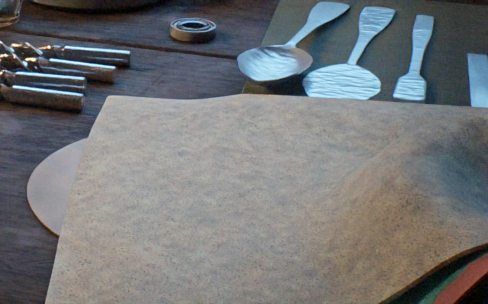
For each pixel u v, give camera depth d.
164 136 0.646
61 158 0.634
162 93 0.730
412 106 0.685
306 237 0.538
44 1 0.880
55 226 0.562
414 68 0.751
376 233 0.505
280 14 0.862
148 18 0.866
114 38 0.823
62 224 0.558
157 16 0.872
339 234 0.527
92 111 0.699
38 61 0.753
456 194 0.517
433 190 0.508
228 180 0.596
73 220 0.561
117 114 0.681
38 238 0.553
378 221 0.509
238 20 0.865
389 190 0.518
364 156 0.623
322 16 0.846
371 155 0.623
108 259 0.523
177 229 0.546
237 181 0.595
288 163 0.615
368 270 0.493
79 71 0.744
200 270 0.513
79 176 0.606
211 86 0.741
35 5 0.893
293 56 0.762
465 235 0.472
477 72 0.741
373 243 0.503
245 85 0.728
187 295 0.494
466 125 0.575
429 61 0.772
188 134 0.649
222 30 0.843
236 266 0.516
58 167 0.623
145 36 0.829
